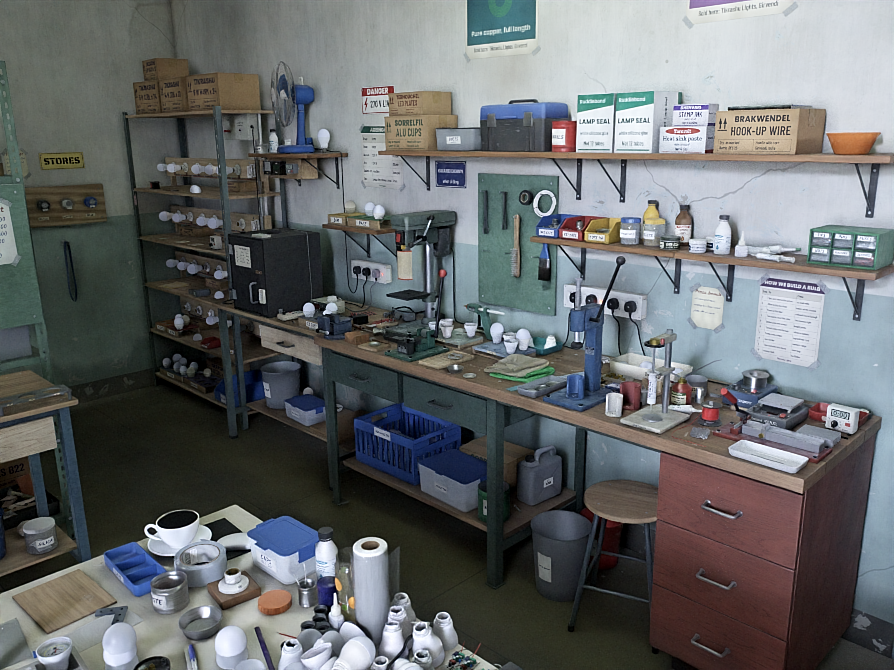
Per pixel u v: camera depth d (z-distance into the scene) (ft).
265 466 13.373
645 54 9.008
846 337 8.016
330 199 13.862
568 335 10.387
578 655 8.448
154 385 17.801
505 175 10.810
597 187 9.821
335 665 4.296
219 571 5.507
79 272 16.200
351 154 13.198
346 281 13.990
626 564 10.198
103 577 5.577
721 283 8.632
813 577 7.199
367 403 14.246
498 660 8.386
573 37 9.652
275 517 11.587
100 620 5.069
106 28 15.755
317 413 13.572
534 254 10.710
